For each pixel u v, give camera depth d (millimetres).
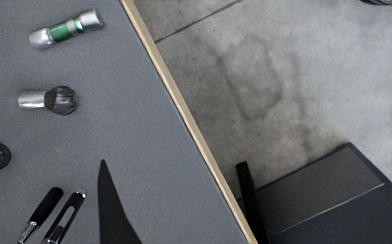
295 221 939
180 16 969
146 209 312
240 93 1055
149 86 268
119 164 294
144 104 273
